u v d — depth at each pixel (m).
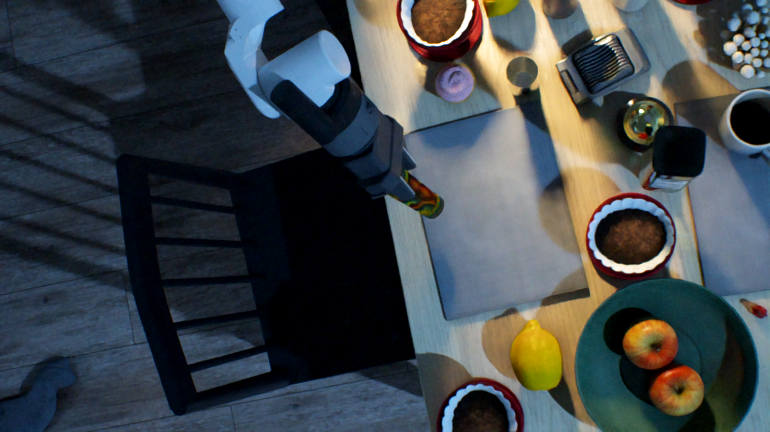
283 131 2.392
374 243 1.877
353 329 1.870
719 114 1.520
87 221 2.447
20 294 2.458
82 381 2.417
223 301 2.381
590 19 1.566
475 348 1.551
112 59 2.471
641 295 1.489
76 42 2.489
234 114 2.414
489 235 1.556
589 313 1.530
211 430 2.360
